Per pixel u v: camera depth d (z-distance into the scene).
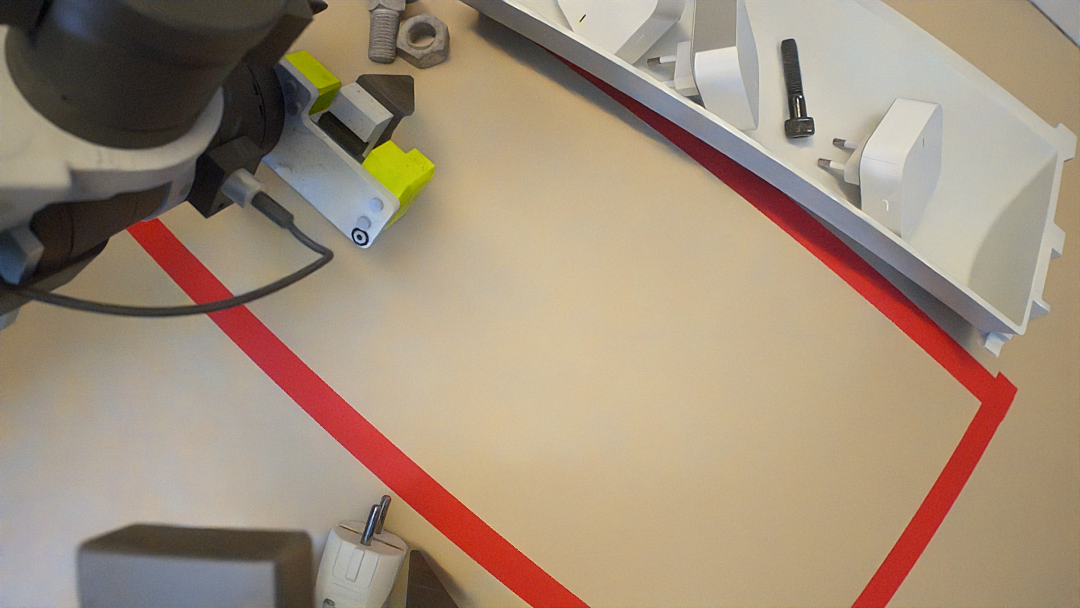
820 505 0.288
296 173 0.234
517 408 0.296
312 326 0.302
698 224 0.314
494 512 0.286
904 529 0.285
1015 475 0.290
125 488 0.285
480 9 0.294
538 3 0.333
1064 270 0.313
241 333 0.301
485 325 0.303
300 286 0.306
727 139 0.263
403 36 0.317
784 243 0.313
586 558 0.283
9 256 0.131
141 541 0.100
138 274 0.306
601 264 0.310
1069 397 0.298
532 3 0.332
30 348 0.297
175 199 0.184
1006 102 0.277
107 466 0.287
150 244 0.309
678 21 0.328
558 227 0.313
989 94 0.277
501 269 0.309
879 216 0.281
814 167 0.316
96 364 0.297
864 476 0.290
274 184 0.316
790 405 0.297
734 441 0.294
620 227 0.313
